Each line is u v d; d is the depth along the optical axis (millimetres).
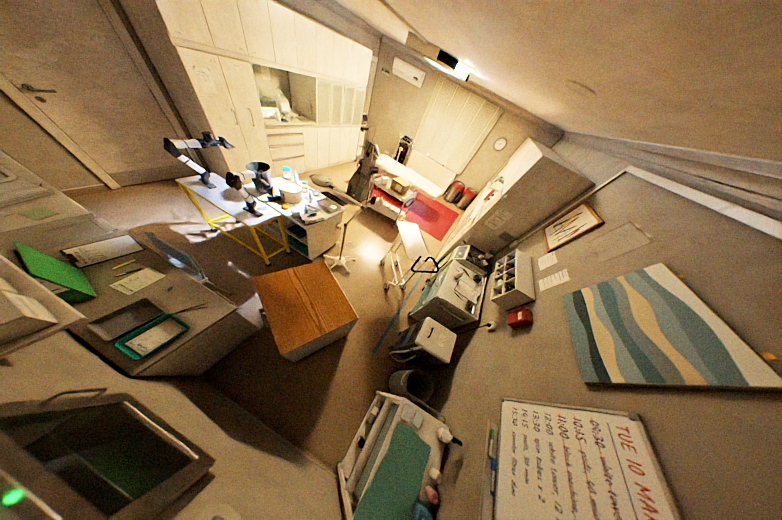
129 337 1007
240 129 2451
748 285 590
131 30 1741
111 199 2166
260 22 1988
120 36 1711
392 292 2712
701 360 559
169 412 894
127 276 1193
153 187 2454
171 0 1510
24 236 1086
